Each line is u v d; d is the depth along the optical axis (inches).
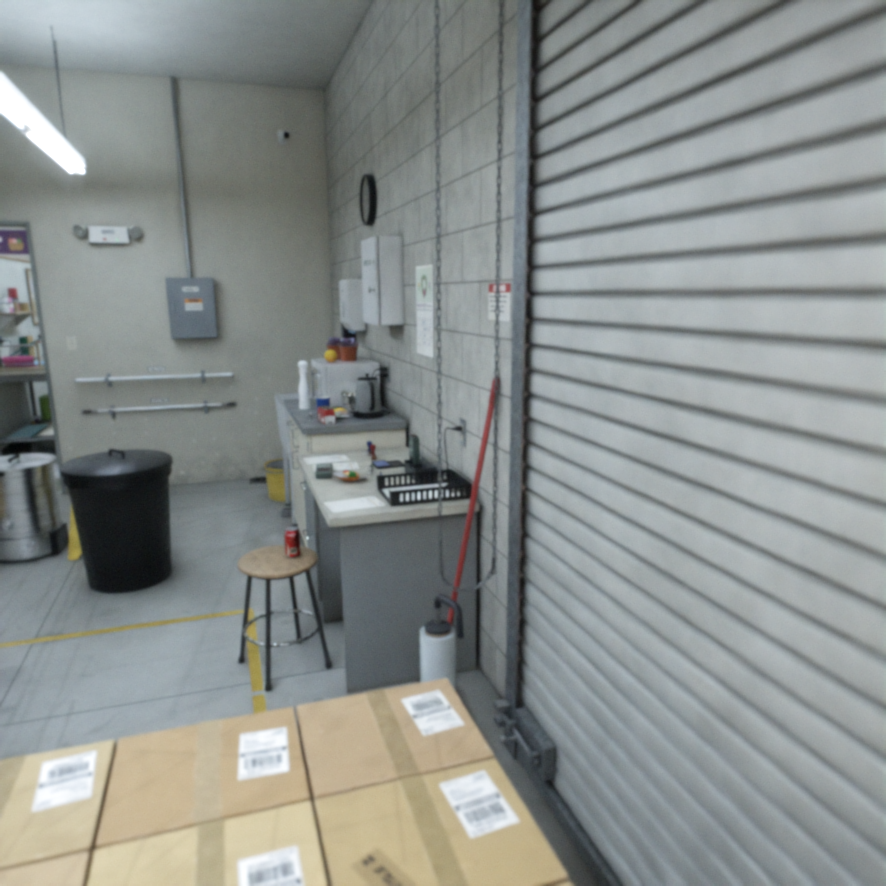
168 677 113.37
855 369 39.78
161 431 224.40
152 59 187.91
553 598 80.17
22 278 313.77
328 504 107.04
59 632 128.76
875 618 39.79
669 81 53.52
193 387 224.56
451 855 47.53
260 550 115.65
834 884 44.07
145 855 47.70
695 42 50.61
